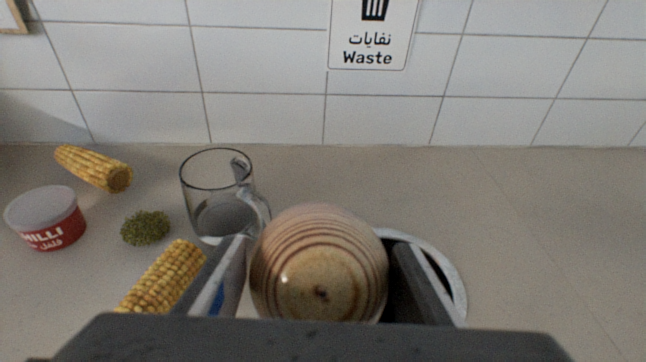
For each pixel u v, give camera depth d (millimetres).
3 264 394
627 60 548
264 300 114
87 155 490
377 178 552
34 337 332
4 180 507
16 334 333
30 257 404
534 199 528
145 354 59
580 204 524
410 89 559
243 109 565
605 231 481
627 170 602
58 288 374
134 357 58
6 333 334
